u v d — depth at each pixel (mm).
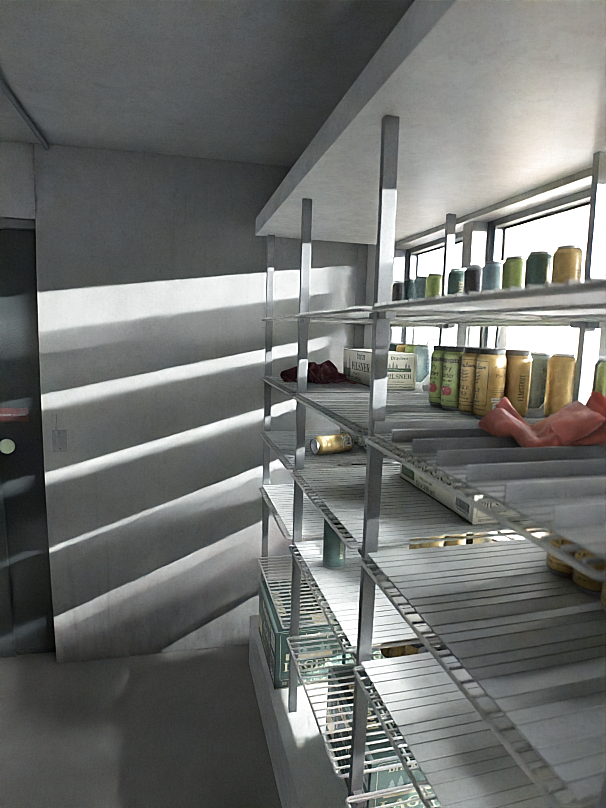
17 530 2289
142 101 1609
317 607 1854
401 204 1525
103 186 2078
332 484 1445
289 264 2313
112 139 1947
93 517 2264
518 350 1134
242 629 2520
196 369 2281
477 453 740
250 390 2354
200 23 1178
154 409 2262
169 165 2128
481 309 897
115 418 2226
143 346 2211
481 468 652
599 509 508
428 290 1706
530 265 1203
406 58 706
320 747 1585
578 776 478
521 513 544
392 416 1170
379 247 932
